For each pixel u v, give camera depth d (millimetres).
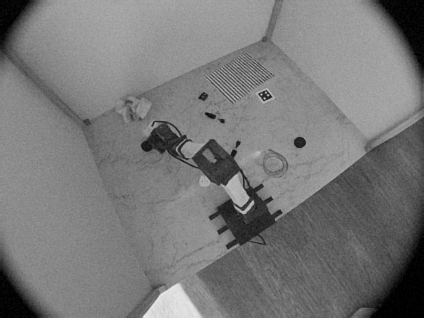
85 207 688
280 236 1692
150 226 925
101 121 1131
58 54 739
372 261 1581
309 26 1026
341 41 913
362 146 1054
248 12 1079
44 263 372
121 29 804
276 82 1213
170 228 921
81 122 1075
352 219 1723
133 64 989
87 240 585
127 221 933
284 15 1129
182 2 842
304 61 1193
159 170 1022
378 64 807
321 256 1621
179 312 1492
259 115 1130
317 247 1649
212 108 1150
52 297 336
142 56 978
